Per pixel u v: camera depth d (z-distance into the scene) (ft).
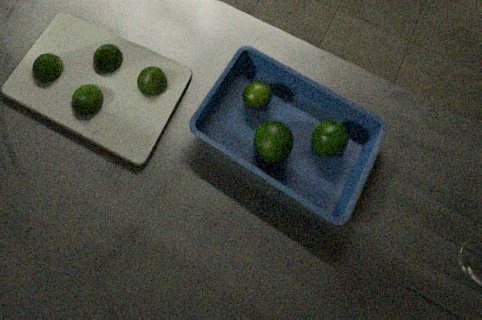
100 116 2.578
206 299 2.150
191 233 2.300
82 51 2.797
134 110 2.595
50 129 2.587
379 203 2.370
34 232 2.306
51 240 2.286
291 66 2.788
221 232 2.301
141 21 2.963
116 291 2.169
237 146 2.517
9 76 2.762
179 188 2.414
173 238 2.288
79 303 2.144
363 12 6.520
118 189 2.413
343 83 2.727
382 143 2.535
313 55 2.827
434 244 2.268
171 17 2.979
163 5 3.028
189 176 2.447
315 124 2.581
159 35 2.907
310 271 2.209
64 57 2.776
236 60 2.647
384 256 2.241
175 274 2.205
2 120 2.616
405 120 2.604
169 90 2.659
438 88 5.899
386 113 2.627
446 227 2.308
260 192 2.402
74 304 2.142
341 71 2.768
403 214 2.342
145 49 2.802
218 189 2.411
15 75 2.714
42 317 2.115
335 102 2.543
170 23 2.954
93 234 2.299
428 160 2.485
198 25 2.945
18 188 2.418
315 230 2.304
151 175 2.450
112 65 2.695
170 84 2.679
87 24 2.899
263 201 2.378
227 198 2.387
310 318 2.108
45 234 2.301
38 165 2.481
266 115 2.610
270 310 2.125
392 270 2.209
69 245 2.274
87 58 2.771
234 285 2.179
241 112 2.621
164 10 3.008
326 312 2.120
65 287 2.178
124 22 2.960
